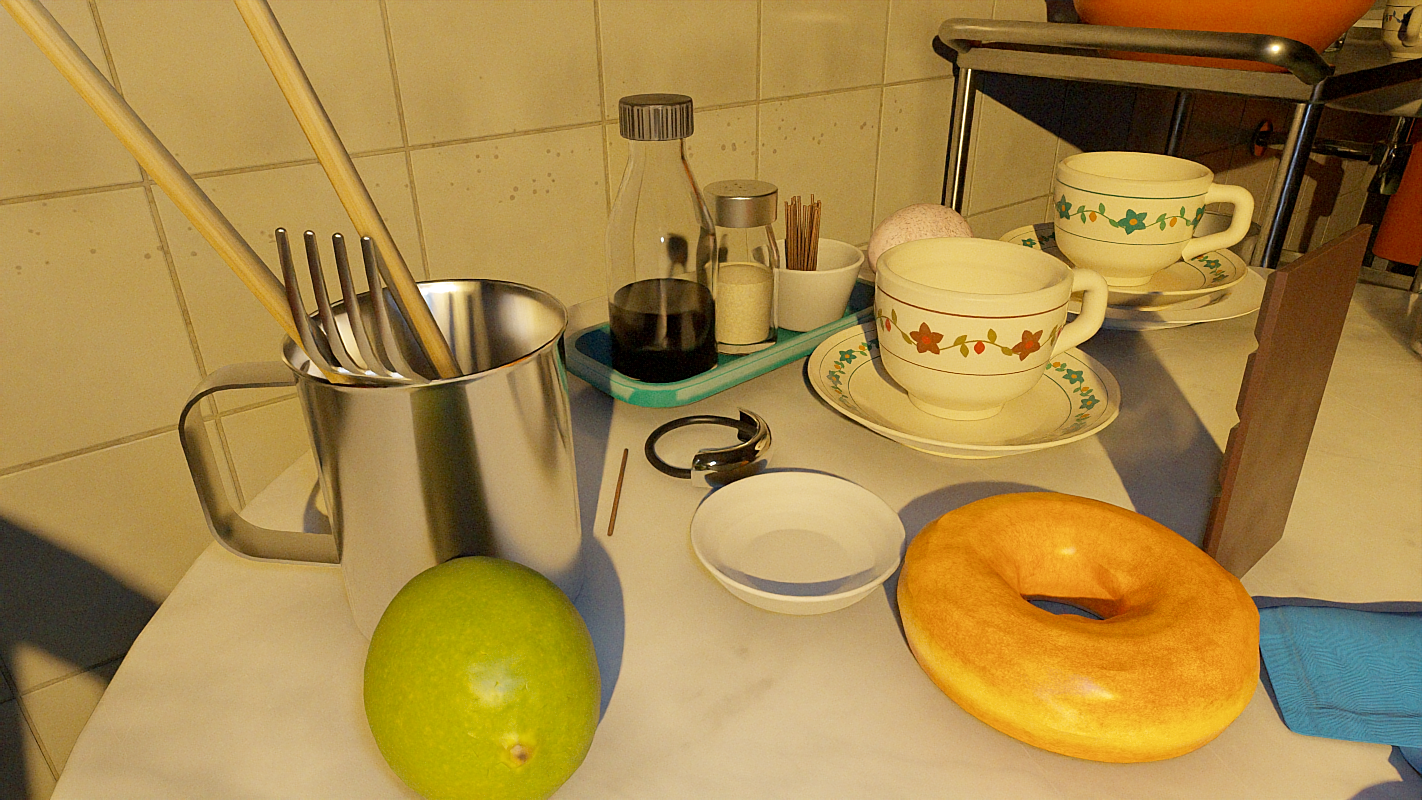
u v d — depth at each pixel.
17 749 0.755
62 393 0.681
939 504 0.356
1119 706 0.223
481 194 0.826
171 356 0.718
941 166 1.207
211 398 0.749
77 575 0.734
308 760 0.247
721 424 0.410
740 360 0.436
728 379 0.427
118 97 0.147
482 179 0.821
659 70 0.892
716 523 0.321
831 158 1.079
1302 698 0.258
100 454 0.712
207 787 0.240
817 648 0.284
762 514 0.334
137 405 0.715
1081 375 0.418
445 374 0.242
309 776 0.242
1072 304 0.499
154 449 0.735
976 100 1.202
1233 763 0.242
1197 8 0.910
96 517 0.727
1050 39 0.920
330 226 0.755
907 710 0.260
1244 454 0.268
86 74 0.140
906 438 0.360
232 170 0.697
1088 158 0.549
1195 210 0.494
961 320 0.358
